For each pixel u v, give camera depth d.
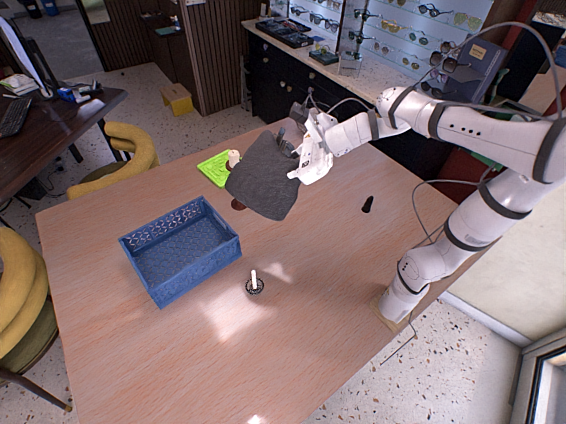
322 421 1.409
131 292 0.995
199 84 2.891
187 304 0.972
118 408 0.775
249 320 0.942
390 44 1.877
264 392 0.810
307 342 0.901
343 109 1.954
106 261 1.072
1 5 1.543
